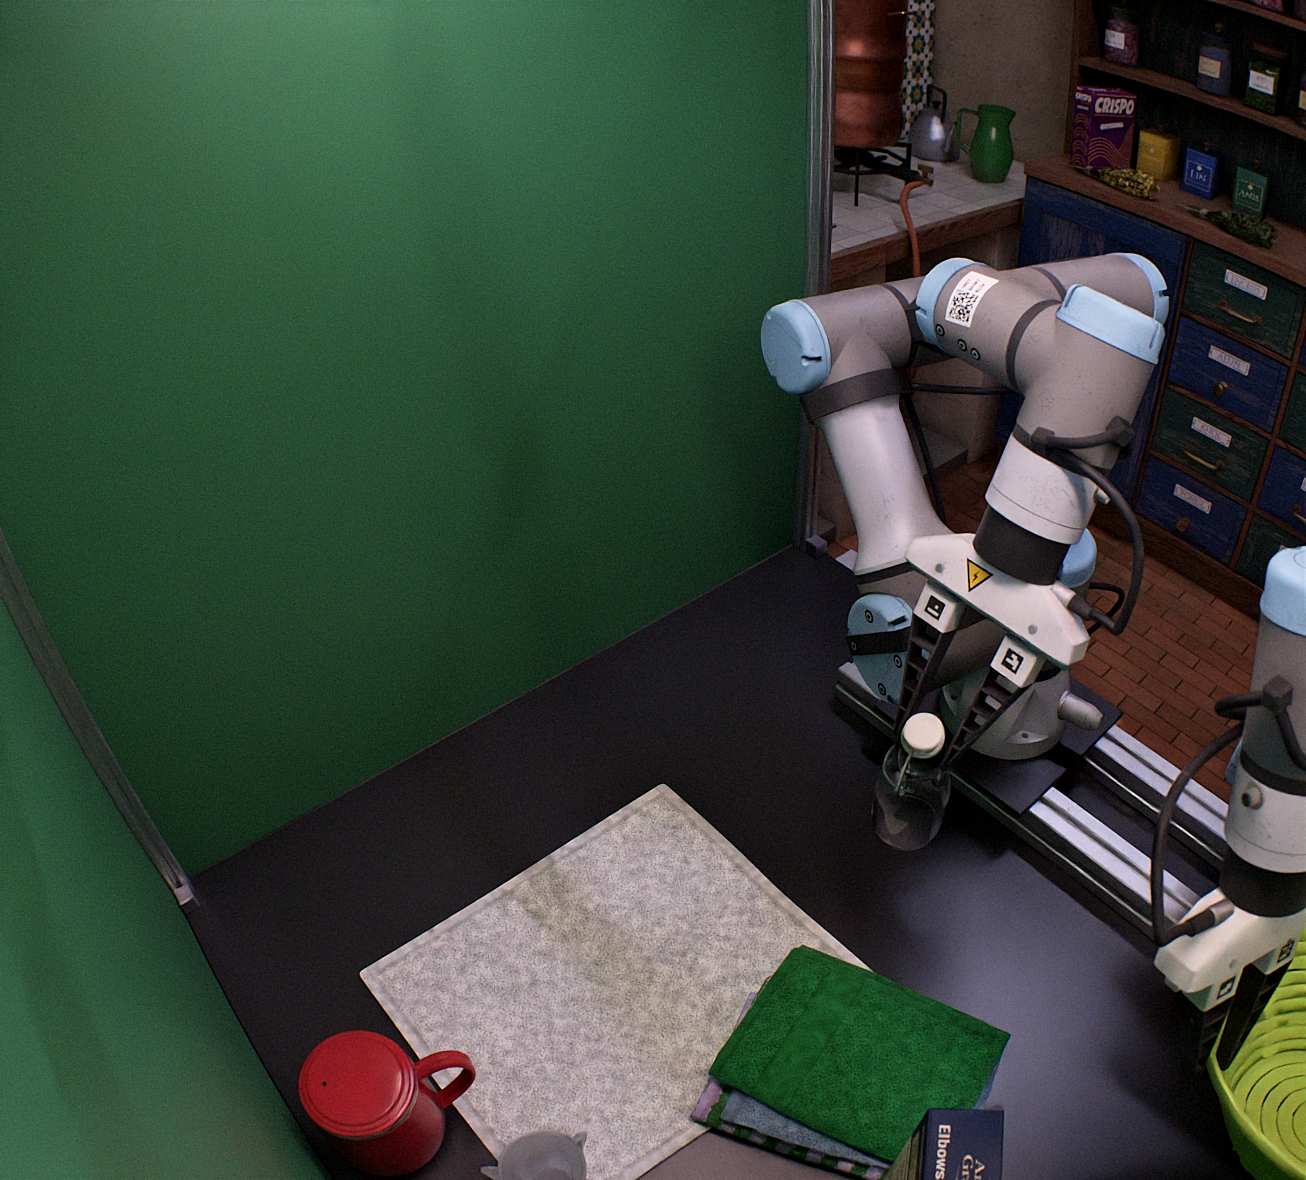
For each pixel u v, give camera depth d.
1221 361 1.932
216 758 0.816
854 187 2.244
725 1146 0.663
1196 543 2.209
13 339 0.534
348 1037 0.632
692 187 0.836
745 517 1.121
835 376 0.749
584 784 0.939
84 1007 0.288
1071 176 2.014
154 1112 0.291
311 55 0.568
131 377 0.608
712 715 1.000
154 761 0.772
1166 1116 0.634
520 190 0.733
